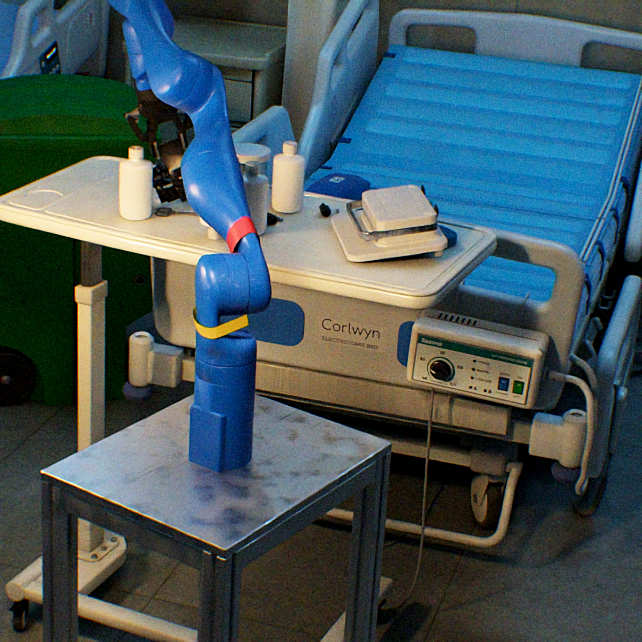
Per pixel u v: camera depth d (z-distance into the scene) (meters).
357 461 2.369
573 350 3.453
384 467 2.441
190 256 2.718
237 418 2.292
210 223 2.333
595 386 3.152
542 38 4.912
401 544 3.628
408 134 4.499
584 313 3.617
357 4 4.644
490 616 3.364
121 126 3.957
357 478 2.375
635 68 5.020
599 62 5.048
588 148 4.409
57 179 3.049
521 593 3.458
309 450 2.394
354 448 2.410
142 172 2.805
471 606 3.397
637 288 3.889
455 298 3.117
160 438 2.403
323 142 4.496
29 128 3.916
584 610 3.408
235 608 2.168
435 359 3.061
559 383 3.131
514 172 4.334
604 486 3.739
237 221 2.289
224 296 2.207
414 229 2.708
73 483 2.252
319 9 4.876
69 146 3.923
